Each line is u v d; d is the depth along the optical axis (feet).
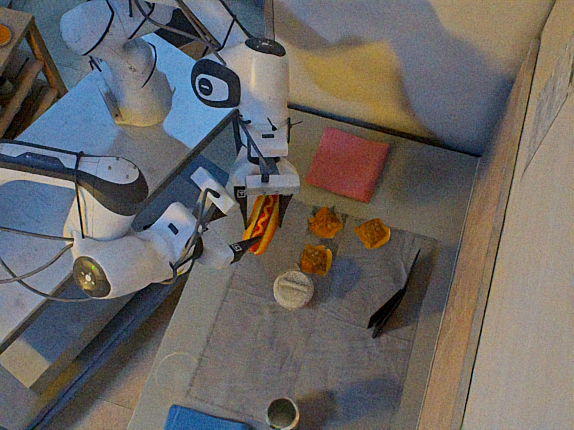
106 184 3.474
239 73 3.974
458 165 5.538
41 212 5.793
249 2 10.141
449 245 5.236
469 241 4.711
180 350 4.884
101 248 3.524
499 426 2.542
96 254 3.476
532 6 4.224
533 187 3.194
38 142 6.091
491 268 3.645
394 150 5.598
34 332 6.900
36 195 5.863
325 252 5.198
